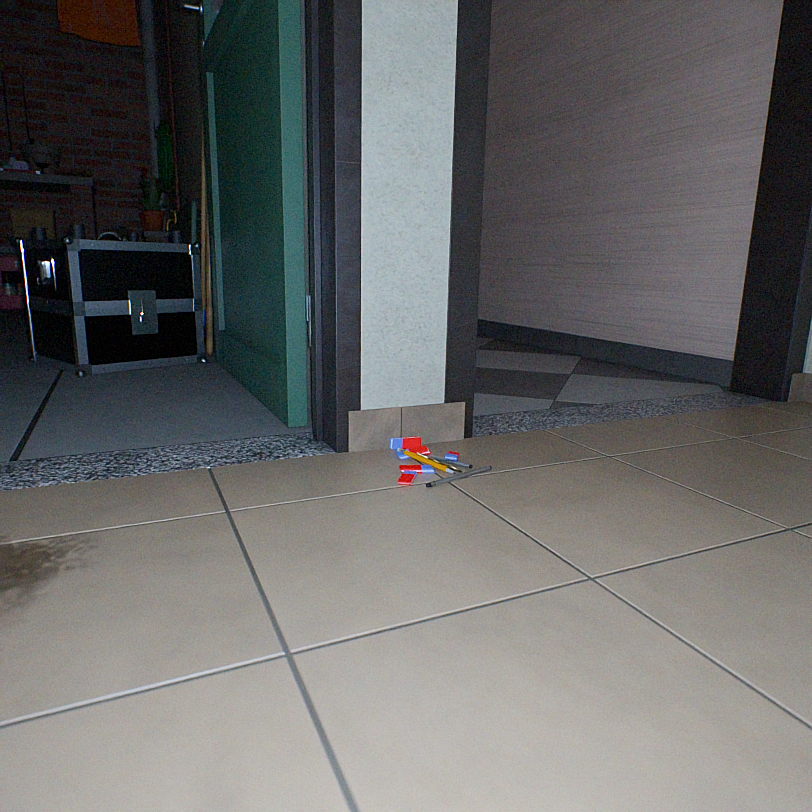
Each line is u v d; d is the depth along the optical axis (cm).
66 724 43.7
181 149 356.7
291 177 110.9
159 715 44.7
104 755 41.0
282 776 39.6
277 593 61.6
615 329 221.3
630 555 71.4
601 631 56.3
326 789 38.7
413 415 112.3
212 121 177.4
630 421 135.0
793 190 151.7
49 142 436.2
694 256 188.5
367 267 103.3
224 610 58.3
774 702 47.6
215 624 56.1
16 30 415.4
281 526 77.3
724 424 134.1
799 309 153.4
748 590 64.1
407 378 110.9
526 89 257.9
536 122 253.5
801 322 154.8
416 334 109.8
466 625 56.8
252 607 58.9
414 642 54.0
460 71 102.6
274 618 57.4
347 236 100.3
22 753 41.0
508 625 56.9
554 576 66.2
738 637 55.8
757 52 165.6
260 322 144.0
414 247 106.1
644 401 156.1
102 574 64.6
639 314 210.4
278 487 90.7
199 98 270.6
